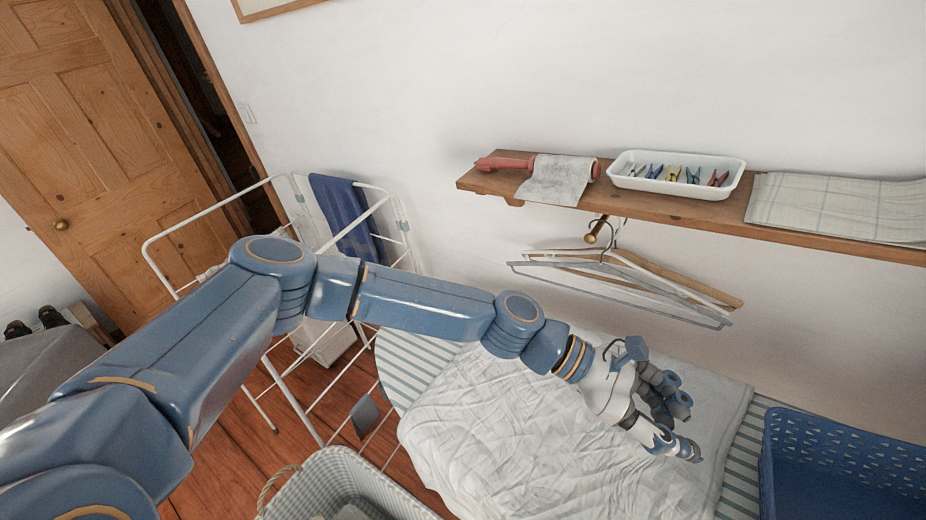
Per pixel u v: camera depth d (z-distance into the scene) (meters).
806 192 0.564
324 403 1.829
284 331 0.457
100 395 0.222
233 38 1.433
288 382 1.980
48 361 1.411
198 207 2.507
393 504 0.895
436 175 1.151
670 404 0.485
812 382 0.788
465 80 0.918
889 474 0.500
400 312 0.498
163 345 0.288
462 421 0.730
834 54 0.532
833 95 0.553
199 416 0.270
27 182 1.876
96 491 0.177
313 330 1.867
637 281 0.742
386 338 0.950
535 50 0.780
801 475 0.551
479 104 0.930
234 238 2.711
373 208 1.102
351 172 1.418
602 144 0.797
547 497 0.599
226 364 0.299
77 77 1.968
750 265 0.742
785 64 0.566
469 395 0.772
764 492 0.503
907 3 0.473
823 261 0.666
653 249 0.849
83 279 2.089
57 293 2.175
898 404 0.712
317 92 1.292
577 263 0.808
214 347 0.300
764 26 0.559
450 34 0.878
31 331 2.039
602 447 0.641
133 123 2.174
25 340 1.538
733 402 0.652
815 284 0.692
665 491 0.573
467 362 0.837
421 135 1.103
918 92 0.504
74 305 2.193
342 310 0.487
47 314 1.999
